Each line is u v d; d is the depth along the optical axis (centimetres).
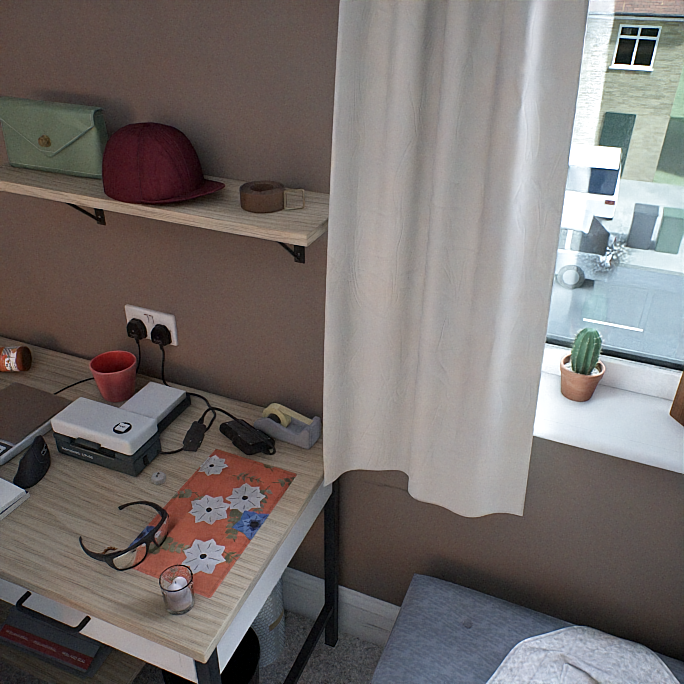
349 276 128.0
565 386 143.8
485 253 112.8
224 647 122.1
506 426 131.7
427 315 123.4
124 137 125.3
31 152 140.7
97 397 168.8
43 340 190.2
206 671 117.1
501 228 109.0
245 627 129.4
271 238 118.1
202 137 138.4
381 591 185.4
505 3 95.6
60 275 174.7
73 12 136.2
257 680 165.1
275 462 148.8
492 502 141.4
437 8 103.2
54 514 135.1
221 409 149.7
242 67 127.7
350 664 189.3
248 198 122.4
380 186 118.4
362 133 114.9
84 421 144.8
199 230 150.2
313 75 123.0
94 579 121.8
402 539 172.3
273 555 129.3
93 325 179.1
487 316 117.6
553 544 153.8
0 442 149.8
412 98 108.0
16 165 143.6
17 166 143.8
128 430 142.3
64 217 164.3
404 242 122.3
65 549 127.6
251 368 164.2
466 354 125.5
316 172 132.1
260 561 125.5
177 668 121.3
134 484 142.5
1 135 159.4
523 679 138.7
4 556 126.2
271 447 151.5
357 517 175.0
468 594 156.4
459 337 125.4
